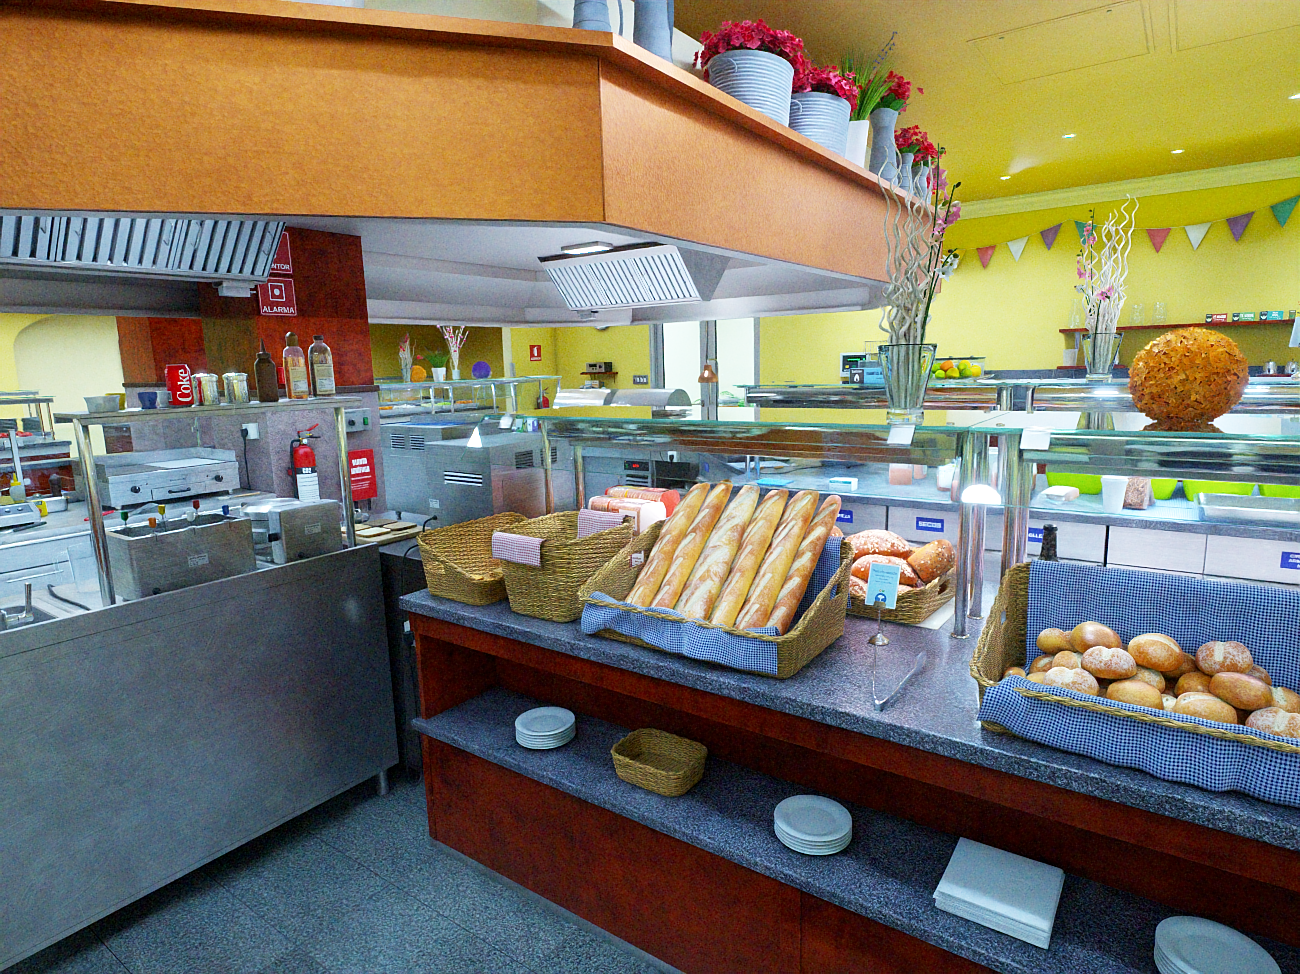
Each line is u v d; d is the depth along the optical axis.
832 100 2.734
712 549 1.882
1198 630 1.453
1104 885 1.548
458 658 2.450
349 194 1.642
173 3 1.452
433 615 2.203
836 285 5.651
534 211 1.756
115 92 1.496
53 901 1.918
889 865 1.627
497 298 6.296
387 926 2.114
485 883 2.279
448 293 5.862
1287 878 1.118
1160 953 1.317
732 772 2.012
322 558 2.452
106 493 3.693
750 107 2.211
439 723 2.336
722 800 1.885
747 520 1.957
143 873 2.085
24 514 3.397
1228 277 5.786
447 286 5.770
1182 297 5.971
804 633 1.644
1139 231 6.067
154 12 1.473
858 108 3.145
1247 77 3.776
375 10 1.549
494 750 2.163
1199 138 4.857
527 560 1.963
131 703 2.029
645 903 1.923
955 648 1.765
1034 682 1.327
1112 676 1.361
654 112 1.932
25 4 1.427
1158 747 1.199
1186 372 1.419
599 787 1.958
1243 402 2.748
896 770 1.457
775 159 2.489
